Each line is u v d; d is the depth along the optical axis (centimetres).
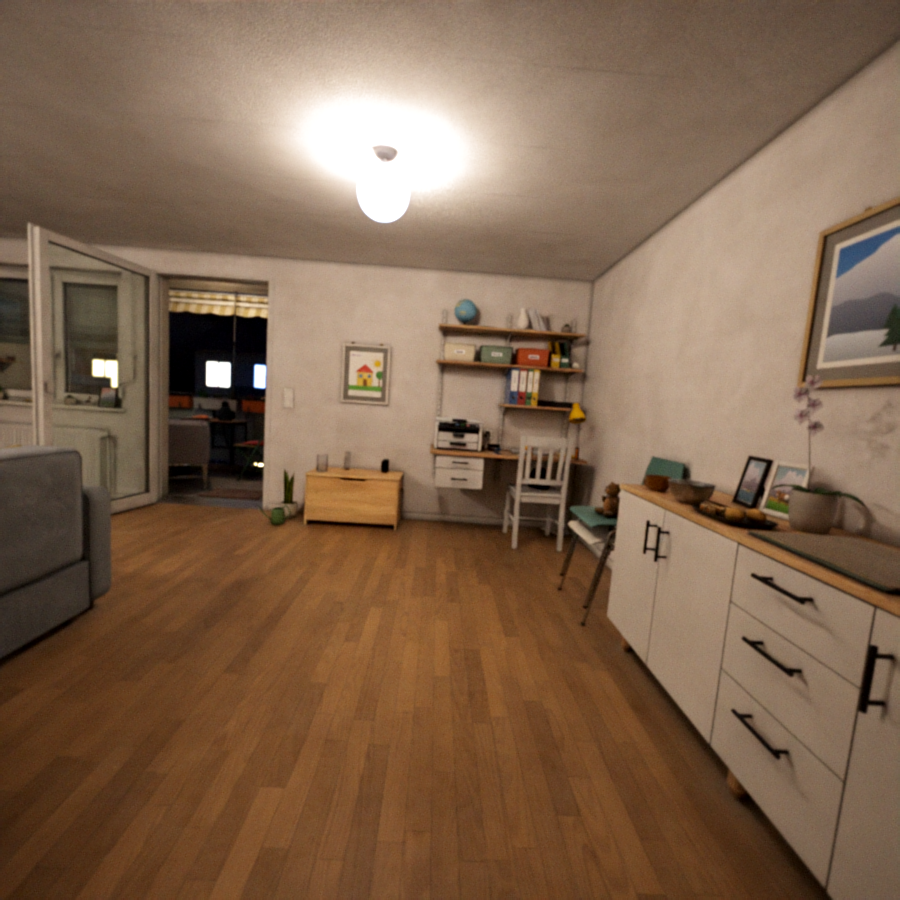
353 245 364.2
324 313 416.5
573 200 261.4
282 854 110.6
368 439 429.3
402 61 163.8
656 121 187.1
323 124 205.0
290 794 127.4
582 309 419.3
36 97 199.7
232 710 159.2
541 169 230.3
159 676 175.0
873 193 146.1
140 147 235.9
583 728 162.3
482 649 210.6
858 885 90.9
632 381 319.4
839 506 150.8
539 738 155.9
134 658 185.3
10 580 172.3
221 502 449.0
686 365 250.5
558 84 169.9
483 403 427.2
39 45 168.2
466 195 264.4
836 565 105.3
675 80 163.8
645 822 126.3
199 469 621.5
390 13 143.8
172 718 153.4
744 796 135.2
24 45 168.8
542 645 218.0
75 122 217.0
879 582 94.4
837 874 95.4
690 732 164.1
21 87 193.5
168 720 152.3
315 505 390.7
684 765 148.2
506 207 276.5
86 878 102.3
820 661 102.9
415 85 175.7
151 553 301.9
